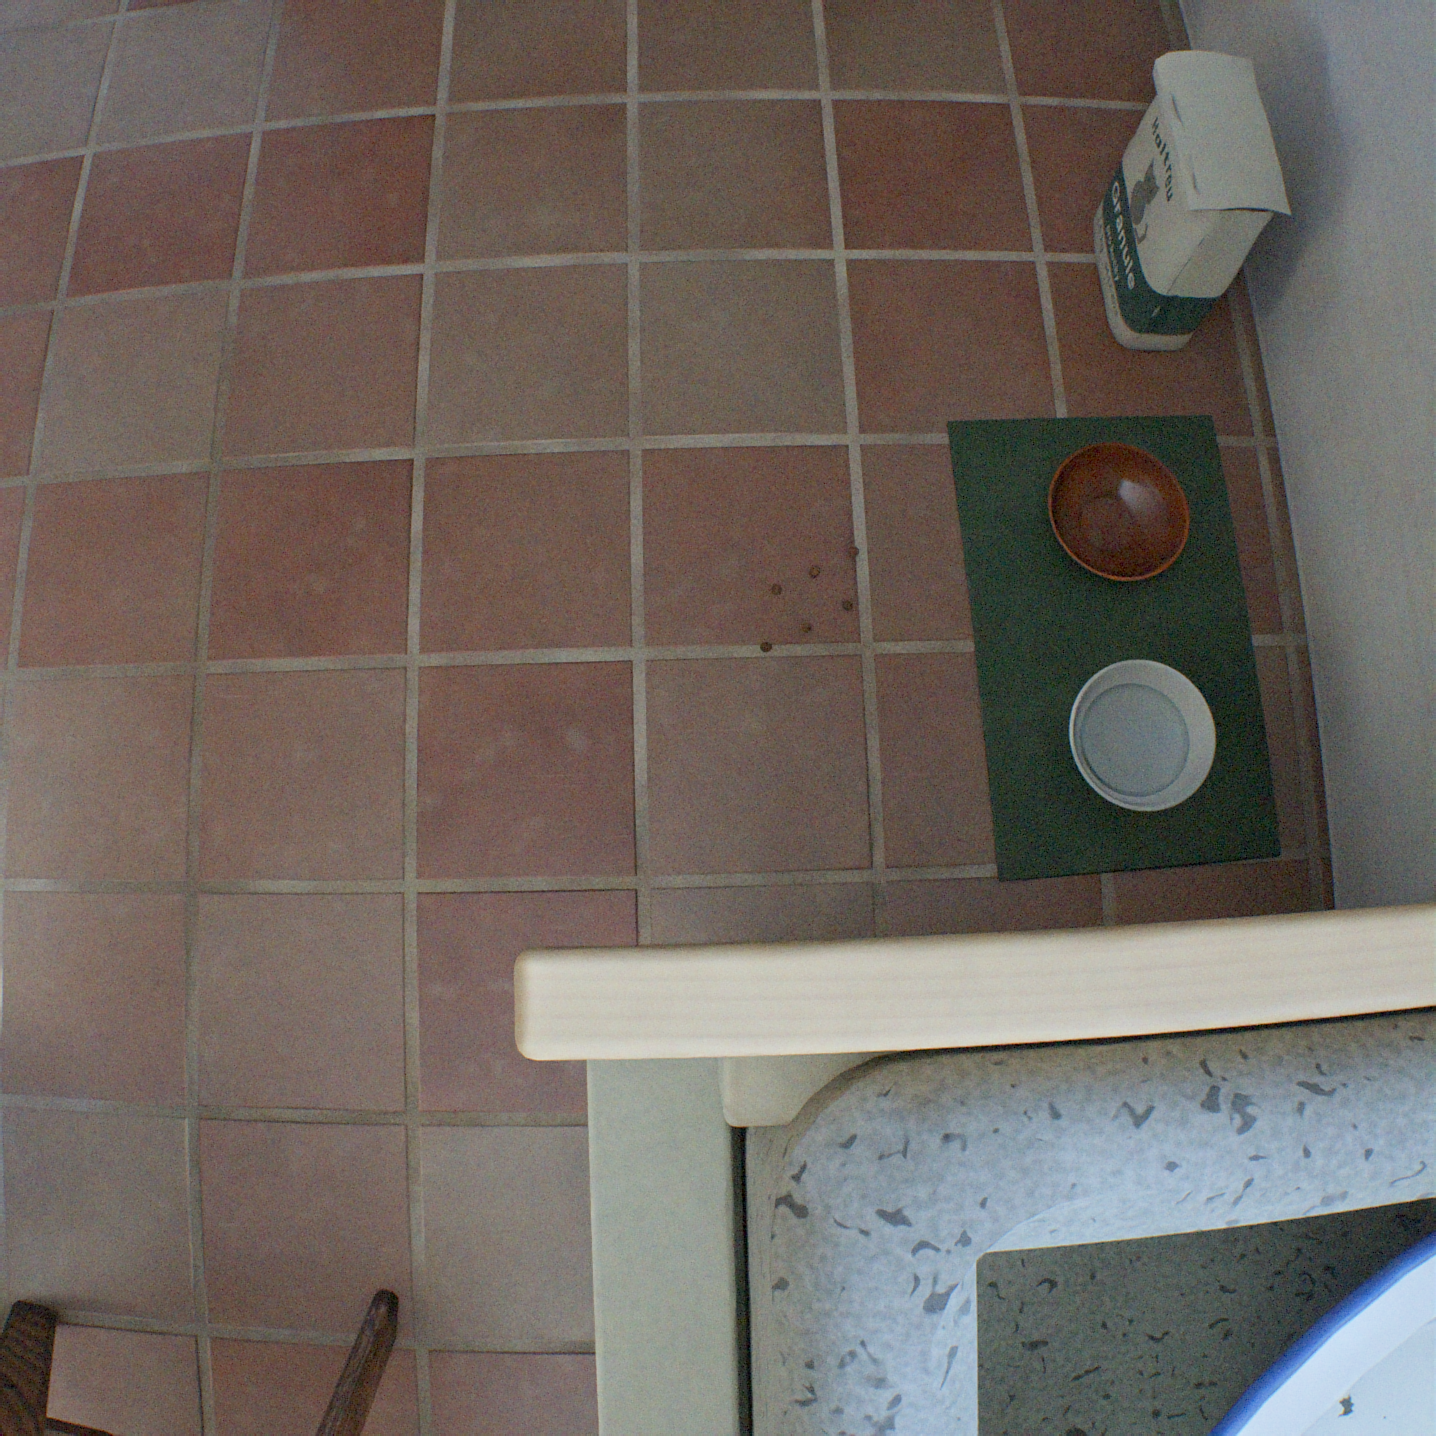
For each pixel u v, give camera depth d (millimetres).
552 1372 1020
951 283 1226
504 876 1109
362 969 1092
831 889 1106
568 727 1135
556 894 1105
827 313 1218
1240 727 1129
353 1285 1035
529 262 1232
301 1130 1063
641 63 1282
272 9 1307
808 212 1242
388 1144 1061
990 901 1103
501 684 1144
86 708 1140
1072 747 1079
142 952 1094
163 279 1233
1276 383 1185
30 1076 1070
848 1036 247
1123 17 1301
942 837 1115
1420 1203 405
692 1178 393
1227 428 1195
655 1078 399
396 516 1176
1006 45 1291
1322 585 1117
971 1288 243
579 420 1195
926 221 1240
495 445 1192
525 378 1205
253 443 1193
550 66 1282
